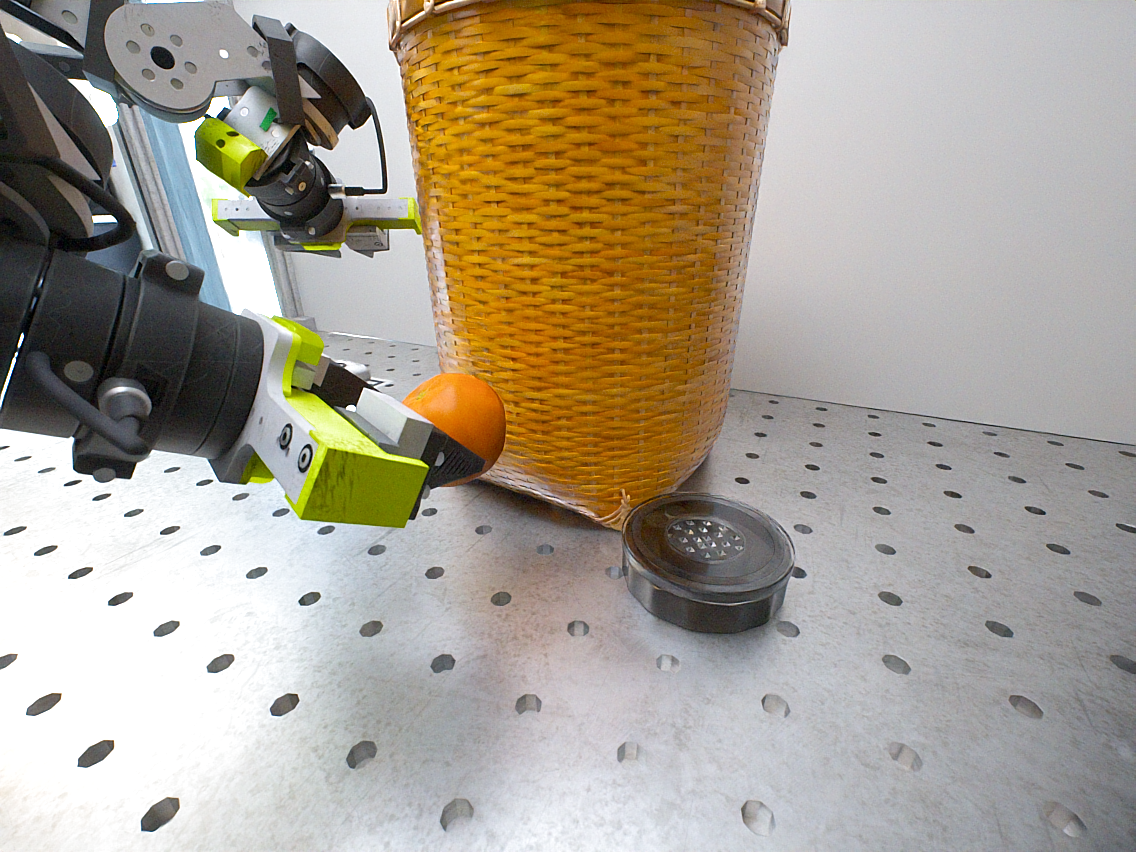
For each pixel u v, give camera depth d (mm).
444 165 292
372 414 186
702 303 314
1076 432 493
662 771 206
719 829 186
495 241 289
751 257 569
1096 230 435
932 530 356
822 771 205
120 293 150
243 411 173
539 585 308
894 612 285
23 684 247
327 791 200
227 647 267
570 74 245
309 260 910
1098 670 248
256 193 379
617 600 296
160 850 182
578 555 334
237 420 173
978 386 516
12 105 125
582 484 345
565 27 237
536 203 273
